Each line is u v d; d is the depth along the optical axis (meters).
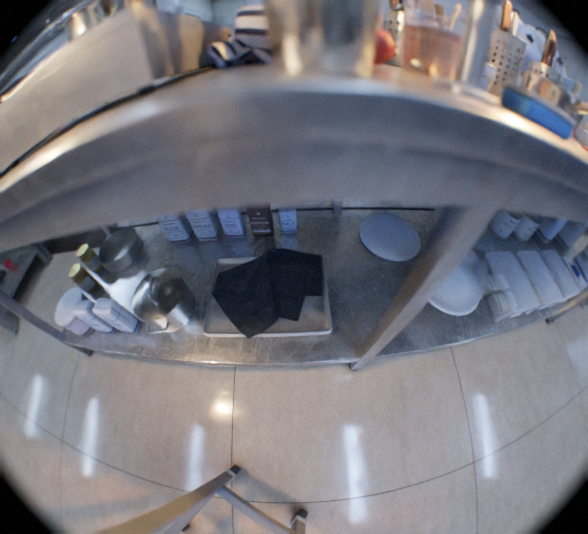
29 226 0.157
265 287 0.723
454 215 0.206
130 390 0.715
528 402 0.566
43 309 0.934
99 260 0.827
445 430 0.594
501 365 0.703
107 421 0.615
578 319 0.731
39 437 0.463
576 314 0.755
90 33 0.087
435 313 0.690
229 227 0.888
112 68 0.128
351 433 0.638
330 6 0.097
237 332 0.658
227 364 0.631
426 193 0.167
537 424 0.489
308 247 0.891
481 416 0.594
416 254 0.837
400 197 0.171
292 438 0.638
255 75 0.132
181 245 0.929
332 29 0.114
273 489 0.524
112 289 0.793
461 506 0.386
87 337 0.651
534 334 0.754
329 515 0.456
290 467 0.574
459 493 0.424
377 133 0.122
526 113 0.132
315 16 0.106
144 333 0.677
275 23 0.121
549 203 0.158
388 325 0.415
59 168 0.111
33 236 0.170
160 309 0.607
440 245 0.239
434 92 0.104
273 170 0.151
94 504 0.359
